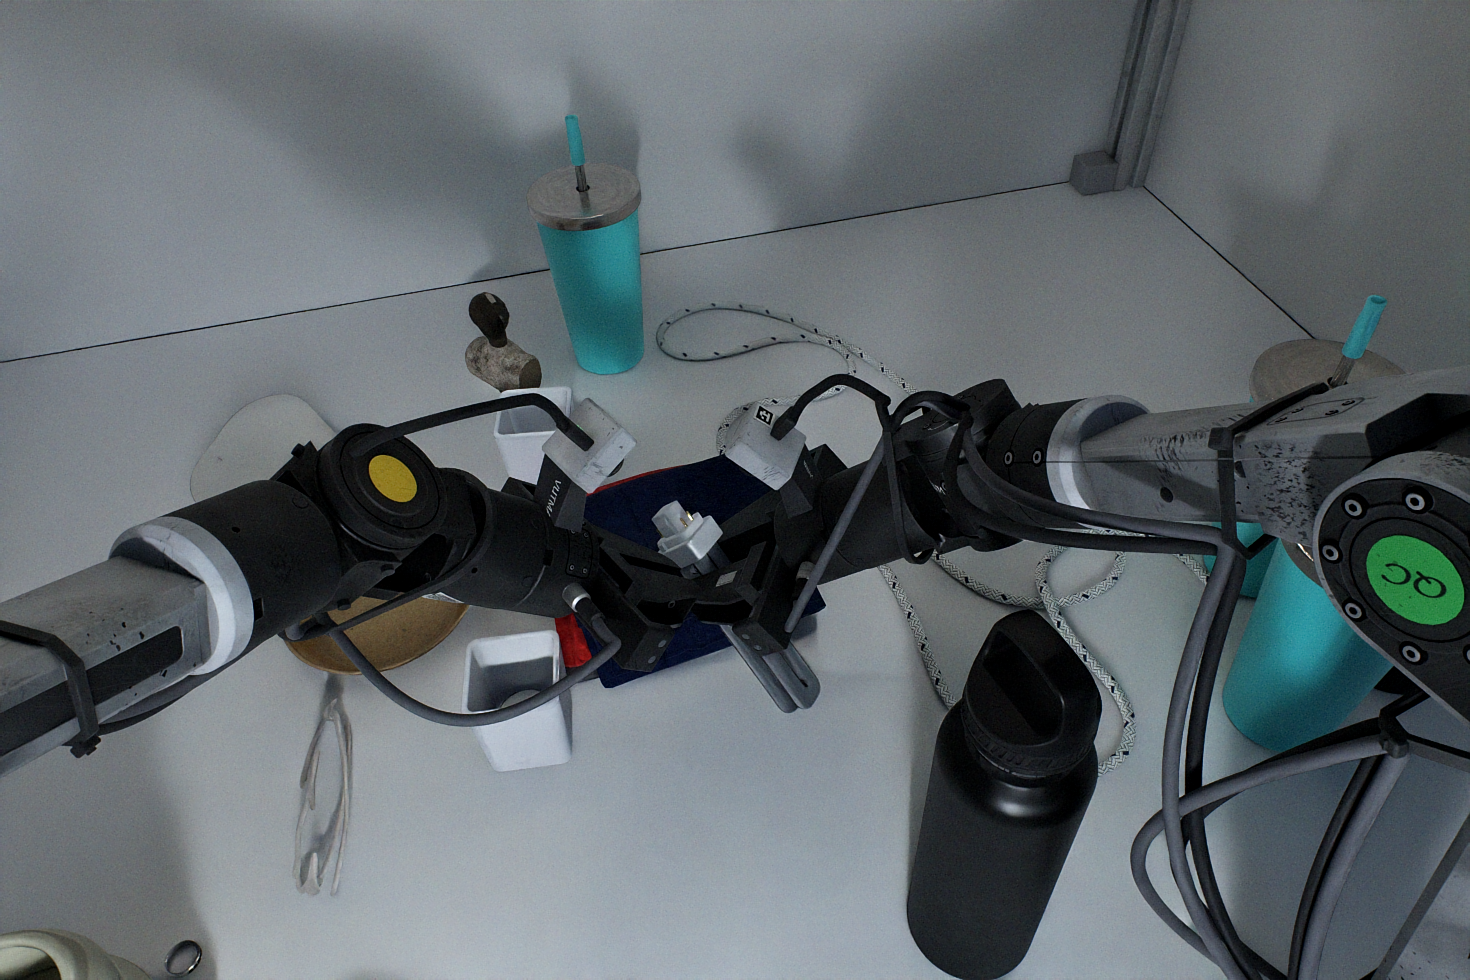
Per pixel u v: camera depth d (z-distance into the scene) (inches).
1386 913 23.30
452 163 40.13
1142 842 14.98
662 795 26.19
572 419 19.99
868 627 29.76
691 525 24.85
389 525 16.25
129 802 26.71
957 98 43.58
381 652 29.66
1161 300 40.81
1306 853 24.38
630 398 37.81
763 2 38.80
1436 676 10.83
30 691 11.34
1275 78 37.86
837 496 21.63
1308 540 12.55
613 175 35.32
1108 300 40.97
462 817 25.99
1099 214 45.73
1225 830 24.87
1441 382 11.79
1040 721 16.22
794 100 41.82
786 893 24.23
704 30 38.98
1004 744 16.27
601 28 37.99
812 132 43.01
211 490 33.58
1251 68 38.97
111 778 27.24
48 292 39.72
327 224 40.59
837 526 20.54
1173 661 28.46
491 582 18.66
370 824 25.96
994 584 30.71
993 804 17.21
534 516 19.48
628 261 35.64
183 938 24.08
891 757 26.69
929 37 41.39
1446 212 31.92
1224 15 39.83
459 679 29.06
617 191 34.48
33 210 37.49
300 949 23.77
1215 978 22.45
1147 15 42.44
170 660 13.18
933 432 19.42
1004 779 17.12
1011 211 46.25
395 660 29.43
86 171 37.01
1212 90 41.39
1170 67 43.30
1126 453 15.27
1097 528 16.91
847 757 26.75
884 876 24.42
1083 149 46.94
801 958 23.14
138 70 35.17
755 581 22.46
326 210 40.19
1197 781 13.97
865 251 44.36
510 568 18.79
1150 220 45.18
